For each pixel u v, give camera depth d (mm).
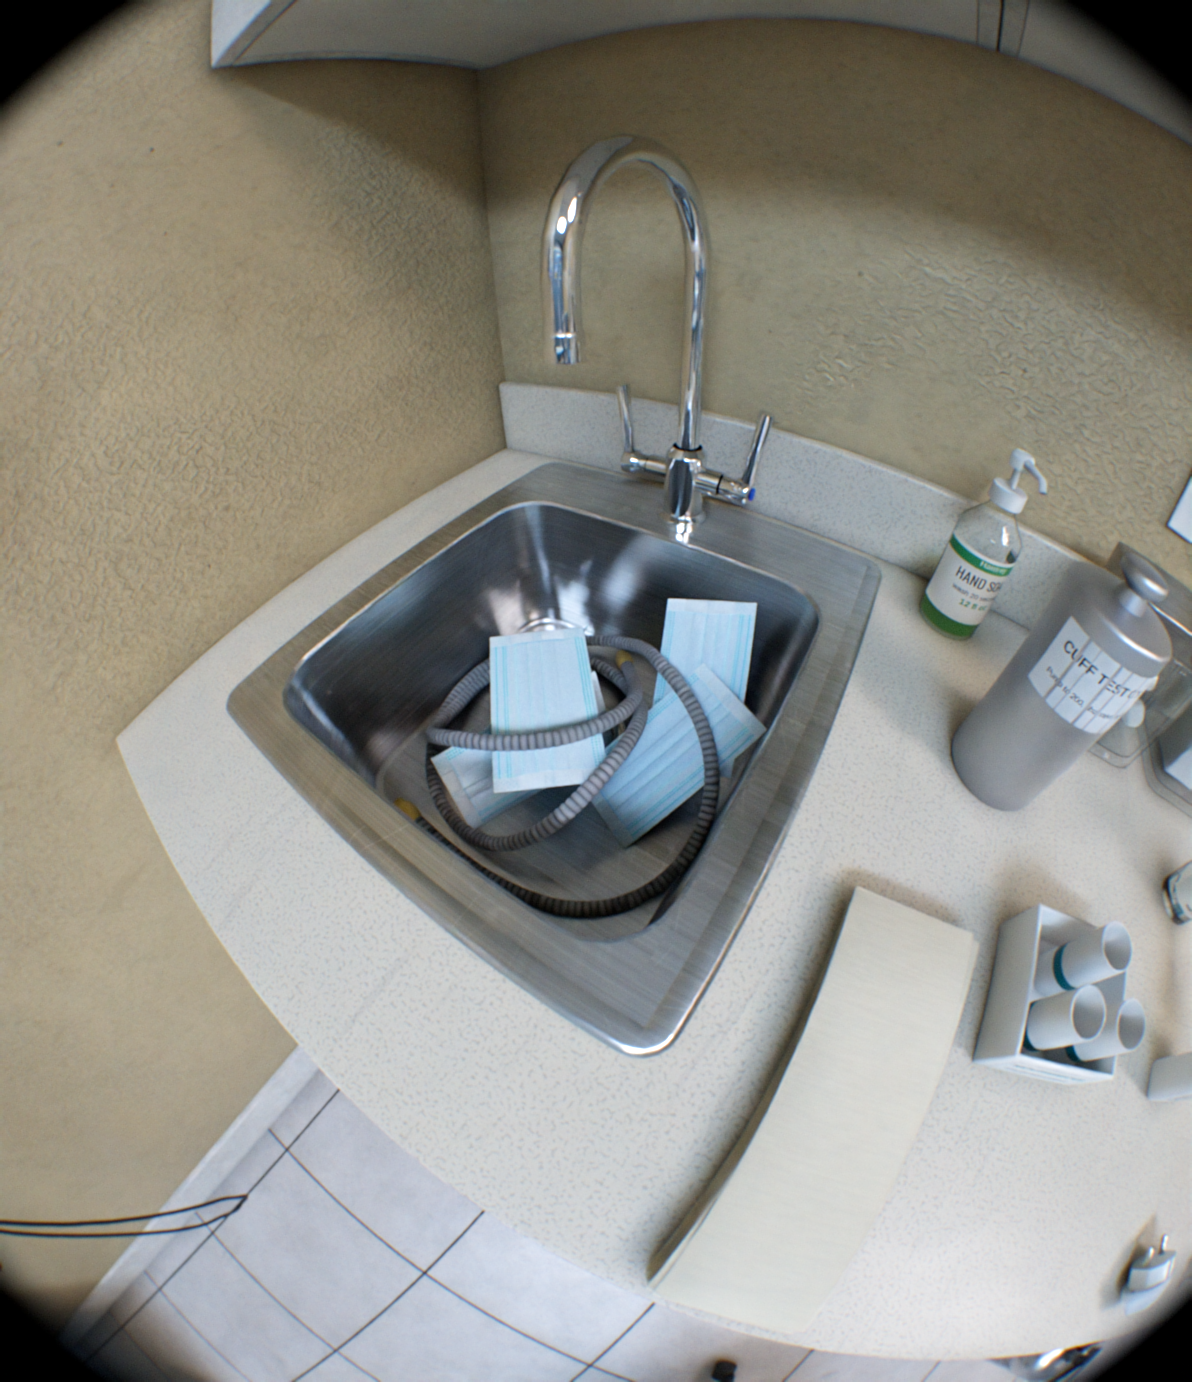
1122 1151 96
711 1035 209
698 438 429
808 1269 107
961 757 291
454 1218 631
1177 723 261
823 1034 186
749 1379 299
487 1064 201
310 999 216
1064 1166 110
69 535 237
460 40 162
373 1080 191
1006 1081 162
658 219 339
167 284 202
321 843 280
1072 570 189
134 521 288
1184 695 284
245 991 594
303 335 338
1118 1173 85
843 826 280
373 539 508
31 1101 200
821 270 307
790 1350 348
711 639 485
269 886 259
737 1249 121
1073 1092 141
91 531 254
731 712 452
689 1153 170
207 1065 536
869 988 198
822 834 277
